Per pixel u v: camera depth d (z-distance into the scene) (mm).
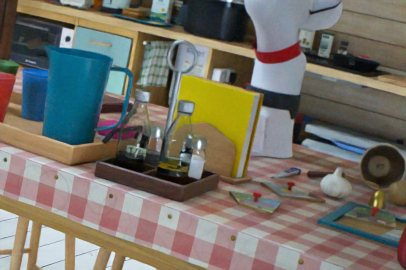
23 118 1947
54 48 1780
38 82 1902
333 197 1753
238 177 1726
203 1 4479
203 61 4842
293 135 4392
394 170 1918
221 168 1723
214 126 1731
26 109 1934
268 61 1975
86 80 1711
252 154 2002
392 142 4289
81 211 1597
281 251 1396
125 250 1640
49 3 4957
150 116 2253
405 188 1762
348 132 4243
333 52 4655
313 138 4261
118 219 1555
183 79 1760
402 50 4448
